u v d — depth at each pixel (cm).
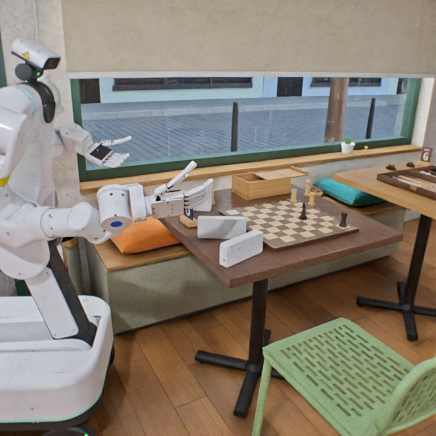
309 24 243.2
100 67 195.8
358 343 135.2
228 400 168.5
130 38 197.9
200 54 217.4
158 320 208.8
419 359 193.3
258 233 124.3
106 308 161.9
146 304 202.1
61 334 140.7
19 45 107.3
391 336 209.4
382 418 86.5
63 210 106.4
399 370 123.1
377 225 150.3
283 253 127.6
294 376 120.1
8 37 177.2
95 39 190.6
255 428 146.0
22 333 152.4
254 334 173.0
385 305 228.6
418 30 287.5
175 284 206.6
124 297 194.9
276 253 127.4
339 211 162.9
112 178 231.8
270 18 229.9
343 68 266.1
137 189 104.9
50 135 124.9
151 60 206.2
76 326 140.5
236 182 177.9
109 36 193.1
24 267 124.8
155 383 176.2
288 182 180.2
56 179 207.1
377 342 135.2
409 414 90.1
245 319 221.0
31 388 123.4
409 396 84.5
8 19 175.0
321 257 127.3
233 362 183.3
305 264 124.9
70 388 126.3
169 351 195.7
